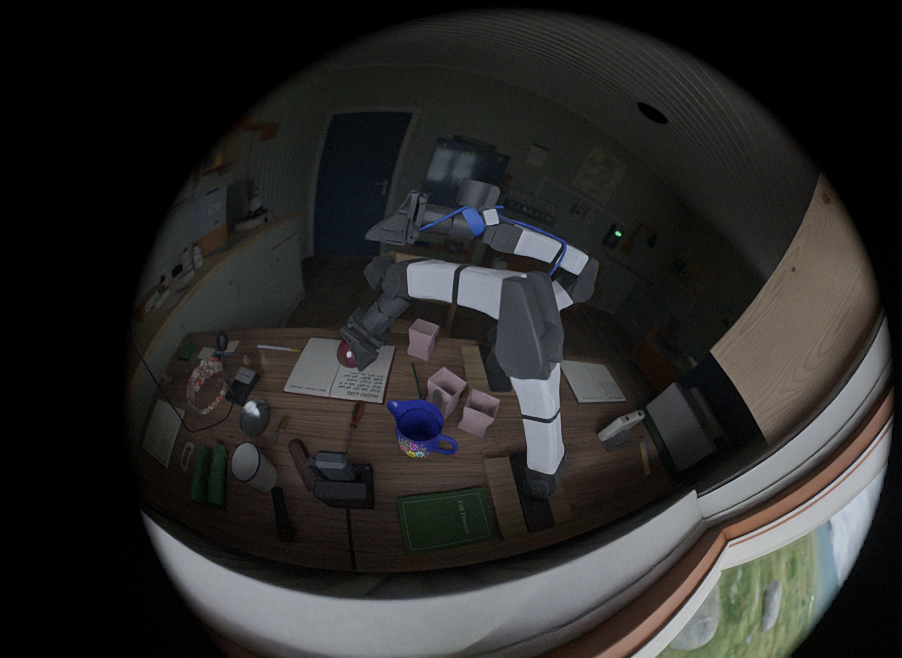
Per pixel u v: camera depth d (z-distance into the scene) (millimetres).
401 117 1022
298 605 80
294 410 414
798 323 175
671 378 2614
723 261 2211
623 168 1875
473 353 750
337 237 1973
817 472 98
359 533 338
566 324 2936
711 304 2582
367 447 454
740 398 844
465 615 140
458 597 150
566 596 176
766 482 204
